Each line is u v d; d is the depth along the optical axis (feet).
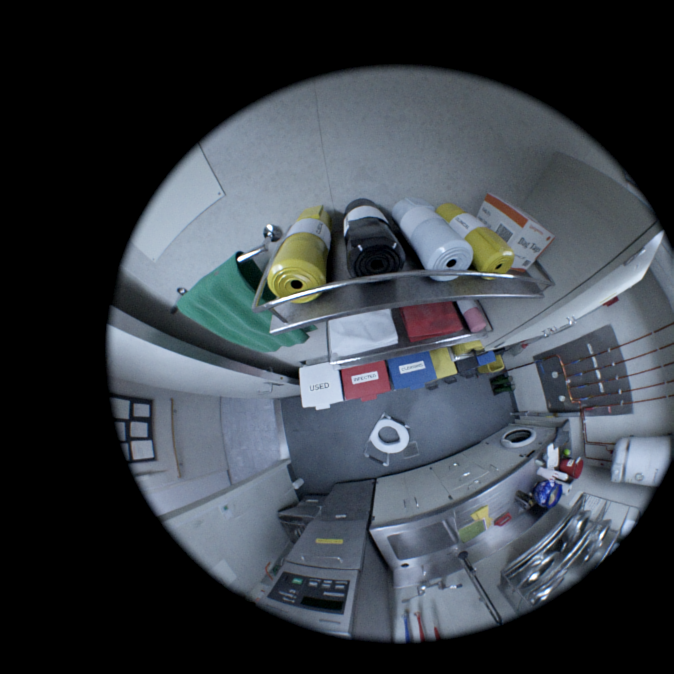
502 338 1.455
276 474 3.097
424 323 1.410
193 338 0.828
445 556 1.353
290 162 0.225
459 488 2.604
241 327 0.896
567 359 2.896
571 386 2.765
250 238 0.500
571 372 2.767
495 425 5.360
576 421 2.447
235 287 0.556
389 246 0.401
